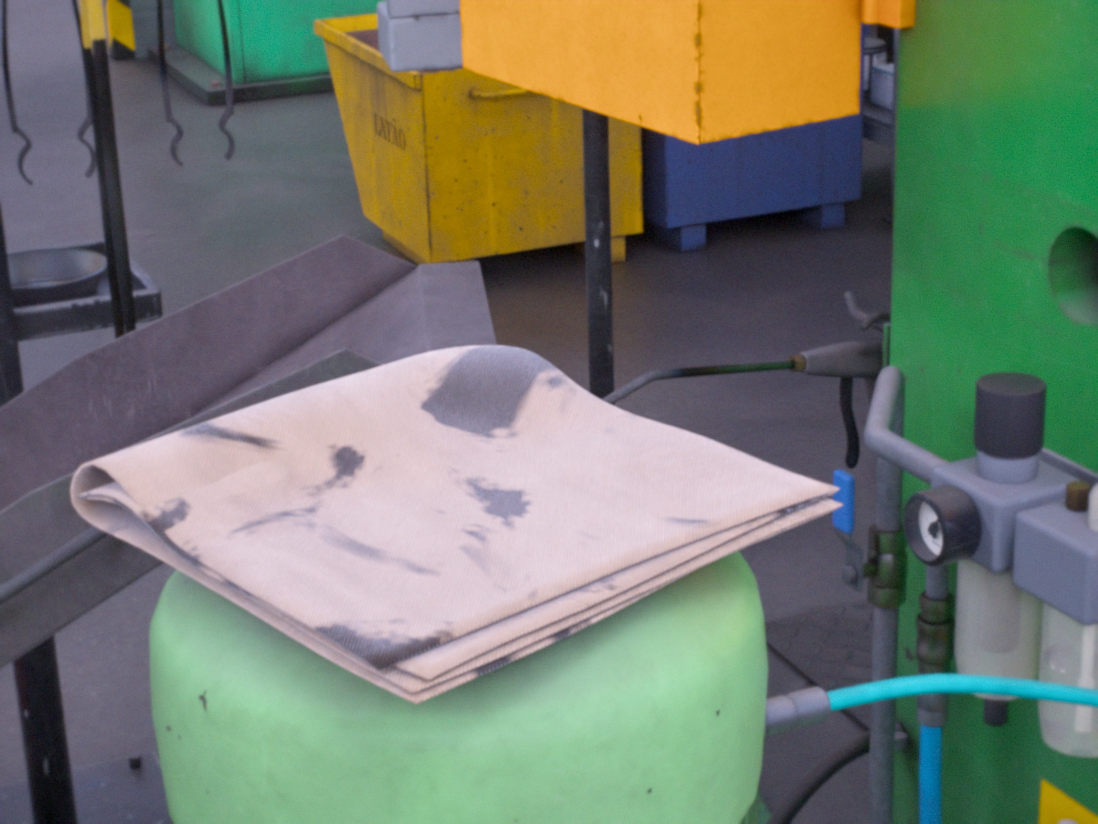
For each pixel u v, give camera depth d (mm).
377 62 4473
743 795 753
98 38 2133
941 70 1399
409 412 796
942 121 1408
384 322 1814
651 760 700
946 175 1415
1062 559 1131
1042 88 1313
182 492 743
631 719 692
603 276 2307
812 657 2892
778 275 4479
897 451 1289
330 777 685
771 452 3583
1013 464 1189
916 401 1494
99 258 2514
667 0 1392
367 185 4716
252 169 5426
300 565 704
